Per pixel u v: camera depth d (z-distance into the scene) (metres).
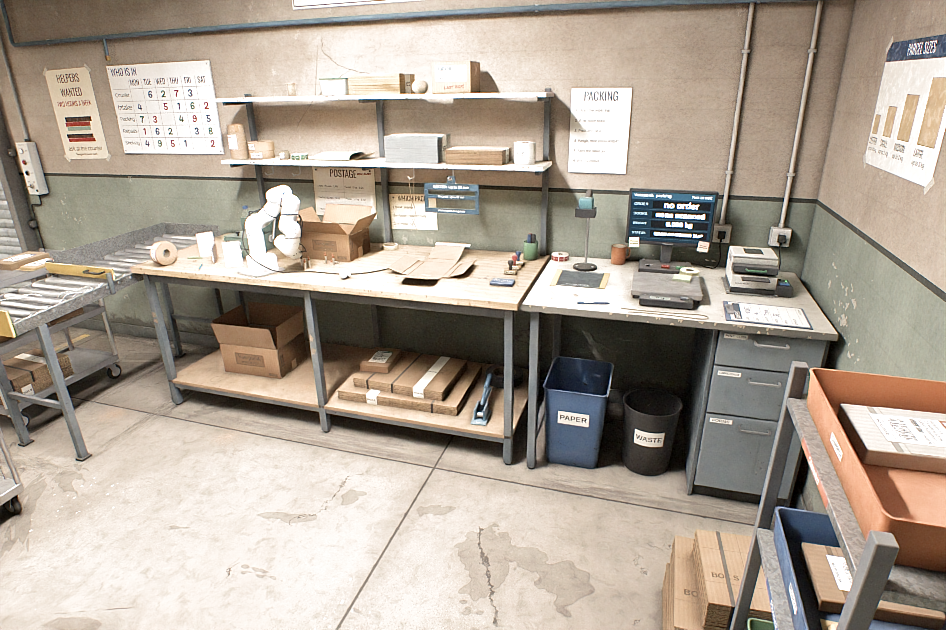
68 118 3.852
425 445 3.014
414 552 2.311
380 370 3.165
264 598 2.099
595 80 2.790
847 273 2.188
